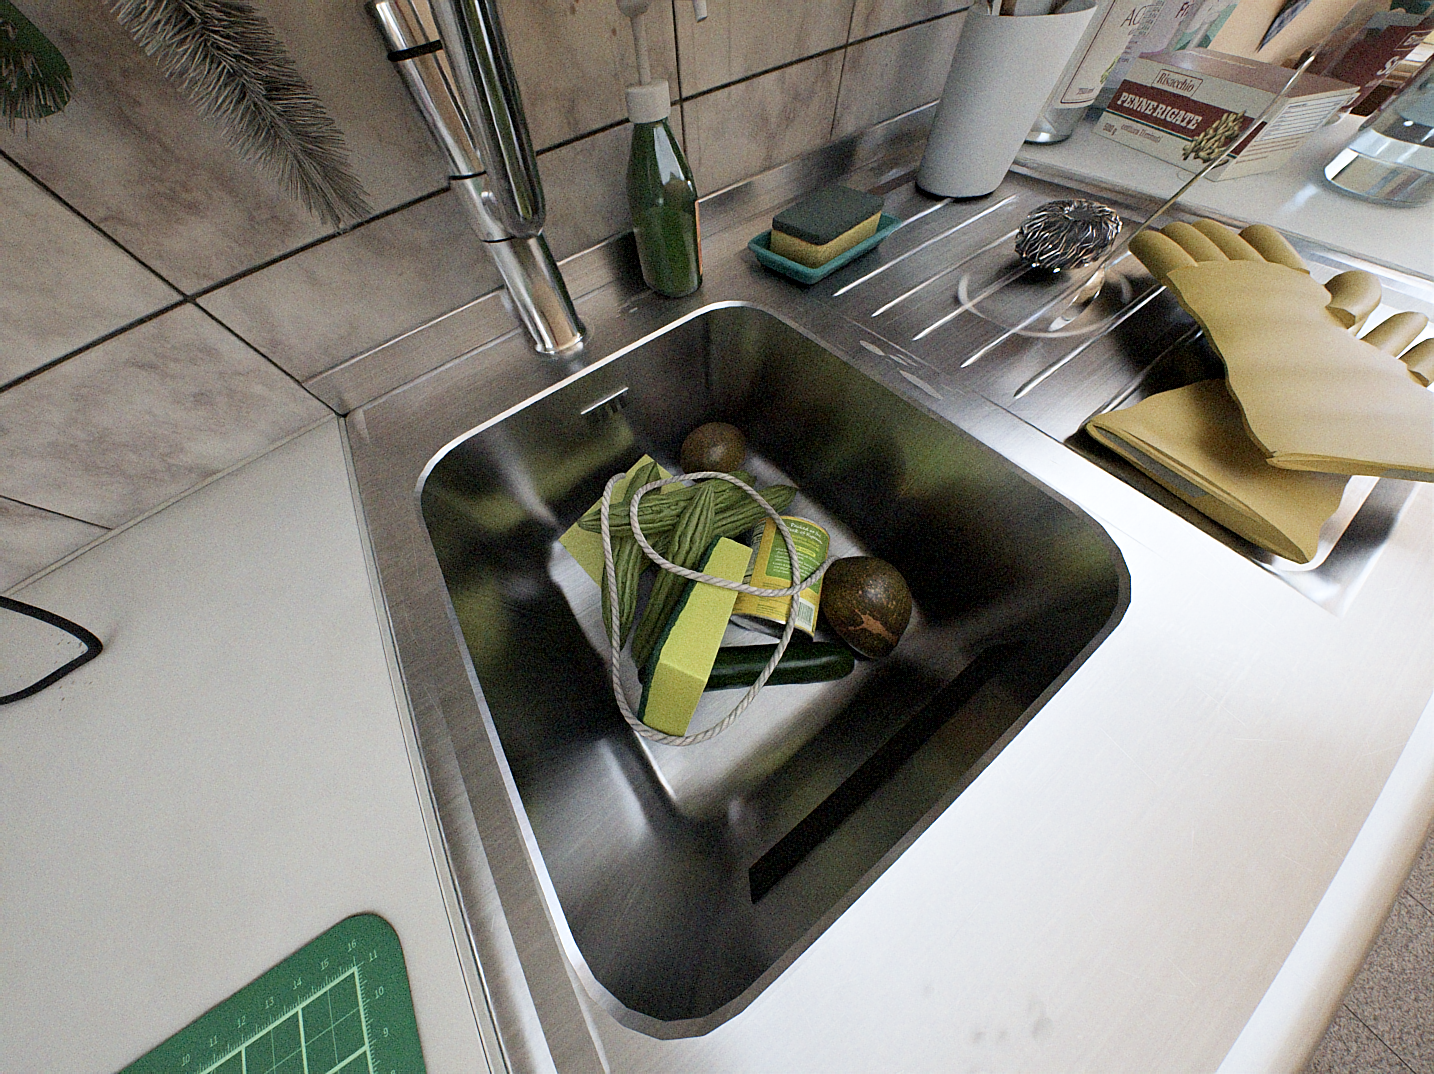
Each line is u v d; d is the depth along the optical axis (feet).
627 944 0.484
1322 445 0.525
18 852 0.520
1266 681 0.468
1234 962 0.354
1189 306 0.734
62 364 0.625
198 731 0.587
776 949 0.422
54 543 0.785
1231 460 0.611
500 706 0.606
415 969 0.420
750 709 1.004
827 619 1.095
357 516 0.779
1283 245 0.762
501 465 0.992
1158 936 0.371
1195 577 0.541
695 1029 0.382
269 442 0.913
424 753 0.537
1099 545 0.599
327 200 0.596
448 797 0.506
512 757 0.551
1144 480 0.648
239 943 0.445
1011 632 0.734
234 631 0.673
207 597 0.719
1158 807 0.422
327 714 0.580
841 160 1.275
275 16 0.517
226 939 0.448
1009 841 0.425
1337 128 1.178
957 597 0.943
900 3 1.013
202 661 0.650
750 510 1.145
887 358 0.839
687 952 0.494
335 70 0.586
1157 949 0.367
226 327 0.733
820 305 0.962
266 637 0.660
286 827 0.506
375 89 0.625
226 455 0.876
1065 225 0.870
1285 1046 0.319
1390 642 0.469
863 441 0.959
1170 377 0.754
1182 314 0.840
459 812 0.497
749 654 0.968
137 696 0.630
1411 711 0.431
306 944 0.440
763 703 1.008
